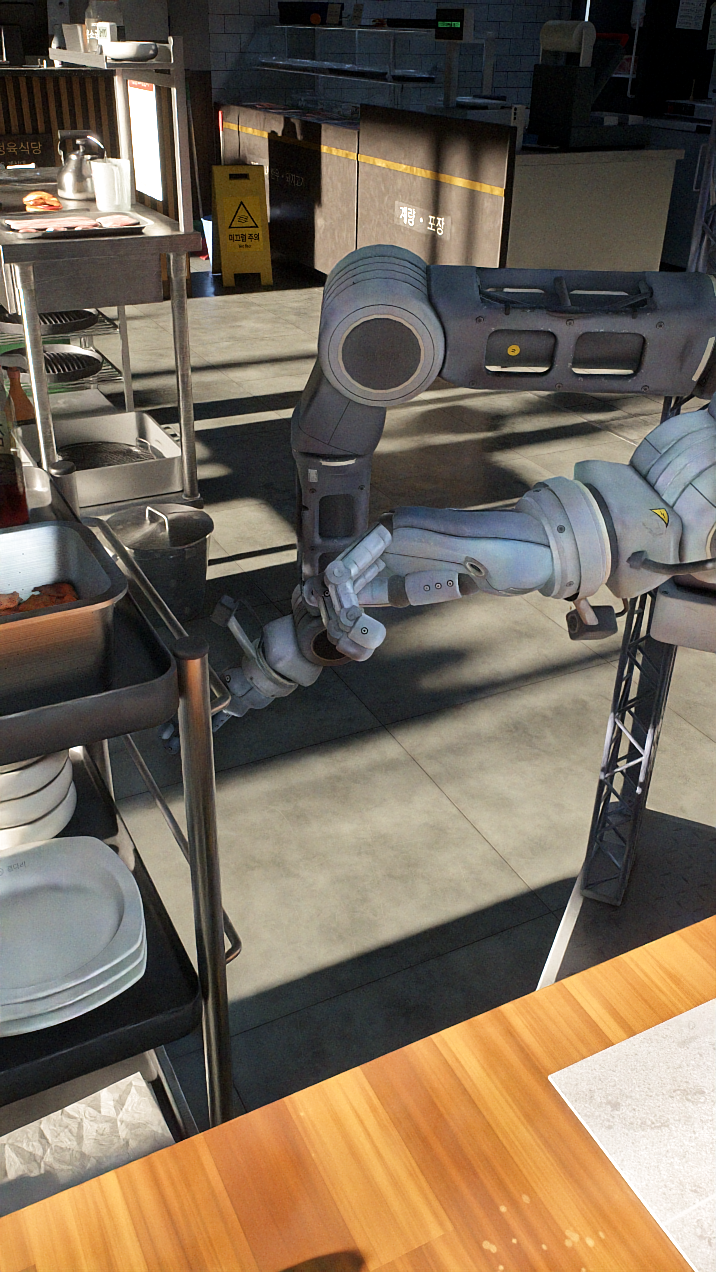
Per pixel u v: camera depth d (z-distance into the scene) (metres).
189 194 2.379
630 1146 0.616
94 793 1.187
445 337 0.820
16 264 2.294
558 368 0.820
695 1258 0.561
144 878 1.046
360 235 5.258
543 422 3.956
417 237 4.787
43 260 2.291
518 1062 0.668
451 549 0.538
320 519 0.948
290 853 1.884
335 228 5.481
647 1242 0.571
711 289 0.800
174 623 0.911
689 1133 0.624
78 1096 1.227
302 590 0.996
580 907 1.531
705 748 2.186
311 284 5.926
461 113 4.842
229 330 5.018
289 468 3.496
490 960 1.679
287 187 5.889
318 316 5.292
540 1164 0.609
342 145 5.227
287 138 5.752
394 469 3.508
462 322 0.795
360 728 2.221
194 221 6.708
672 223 5.935
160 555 2.446
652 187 4.454
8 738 0.700
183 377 2.587
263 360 4.591
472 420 3.958
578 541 0.527
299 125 5.597
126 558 1.019
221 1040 0.969
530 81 7.506
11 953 0.927
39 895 0.989
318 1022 1.568
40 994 0.853
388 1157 0.611
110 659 0.760
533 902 1.792
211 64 6.495
